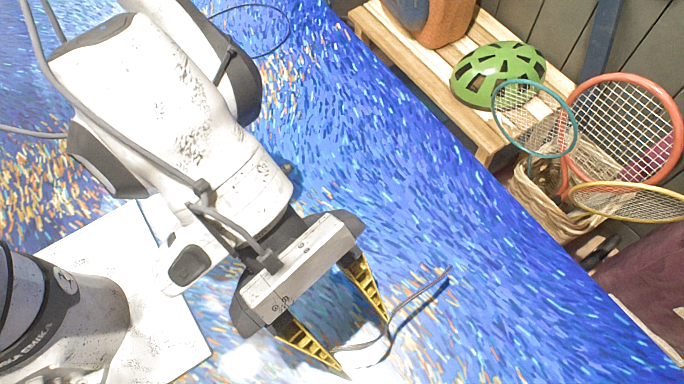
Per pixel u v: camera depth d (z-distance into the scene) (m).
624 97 1.046
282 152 0.688
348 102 0.730
